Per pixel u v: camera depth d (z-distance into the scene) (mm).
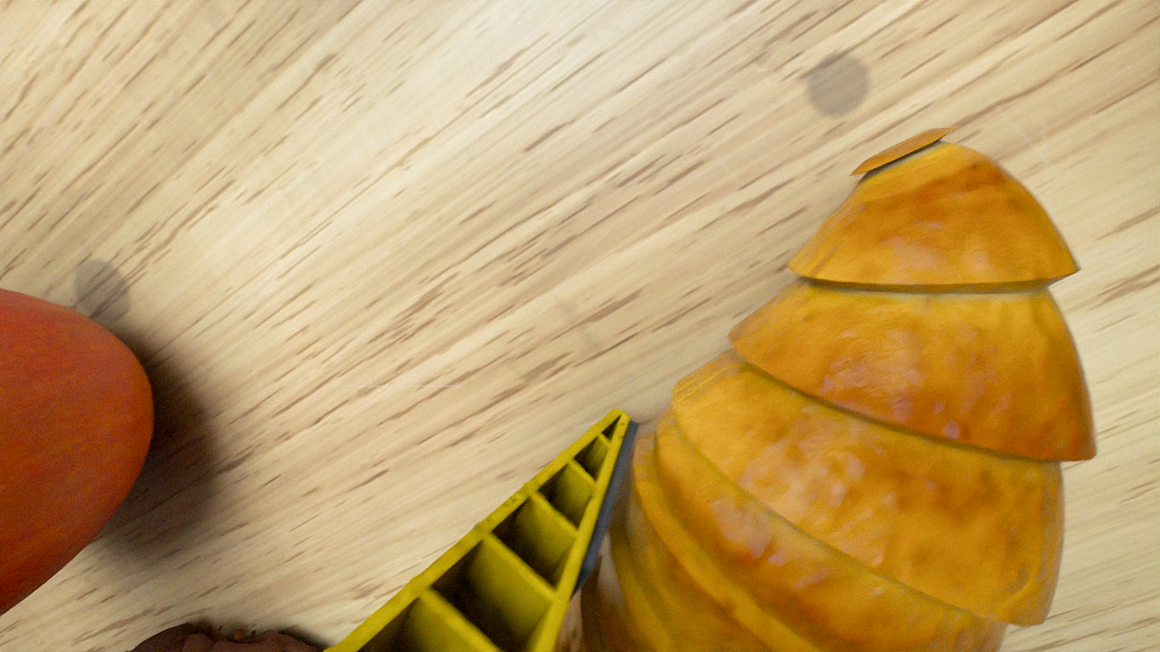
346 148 102
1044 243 59
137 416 106
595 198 98
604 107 94
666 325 101
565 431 110
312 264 109
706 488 67
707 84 90
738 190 94
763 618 65
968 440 57
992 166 62
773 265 96
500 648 63
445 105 98
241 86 103
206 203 110
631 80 92
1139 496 96
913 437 60
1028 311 60
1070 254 60
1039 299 61
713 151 93
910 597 61
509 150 98
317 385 116
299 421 119
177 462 127
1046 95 83
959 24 83
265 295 113
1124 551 98
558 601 57
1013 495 59
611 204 97
